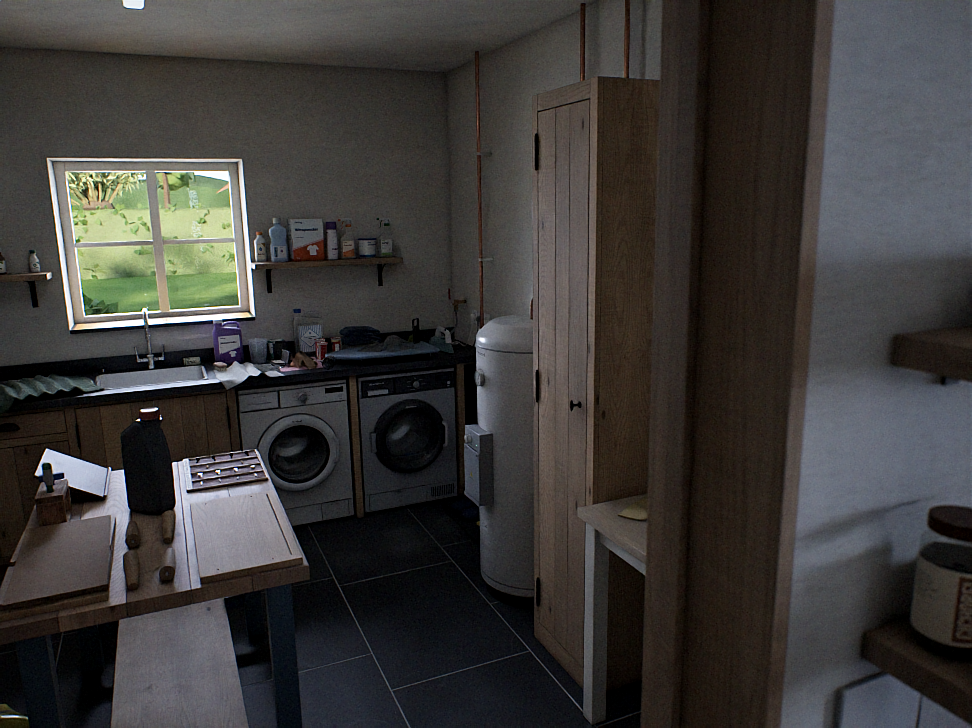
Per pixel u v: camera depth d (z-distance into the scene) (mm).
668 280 812
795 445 684
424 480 4556
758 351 699
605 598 2531
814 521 720
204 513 2455
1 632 1831
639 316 2536
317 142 4481
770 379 688
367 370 4222
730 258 720
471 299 4728
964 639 717
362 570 3764
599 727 2602
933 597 727
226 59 4188
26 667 1907
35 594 1913
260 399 4049
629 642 2795
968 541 703
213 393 3929
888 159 671
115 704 2428
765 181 669
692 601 830
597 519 2412
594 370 2501
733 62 690
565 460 2750
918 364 692
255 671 2950
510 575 3351
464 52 4119
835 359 690
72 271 4297
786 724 761
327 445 4226
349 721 2654
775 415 687
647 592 911
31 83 3835
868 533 758
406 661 3002
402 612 3367
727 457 753
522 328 3154
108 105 3996
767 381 692
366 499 4422
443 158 4825
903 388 738
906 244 702
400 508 4533
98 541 2218
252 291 4501
